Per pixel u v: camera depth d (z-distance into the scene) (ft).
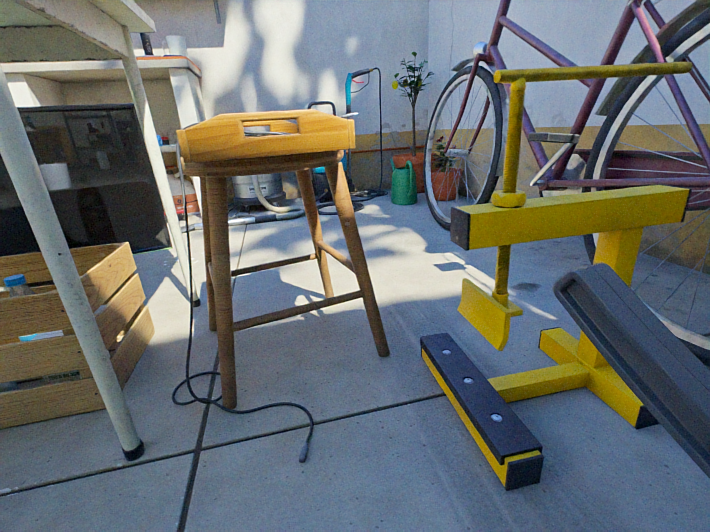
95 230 4.572
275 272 4.327
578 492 1.592
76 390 2.184
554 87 5.067
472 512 1.540
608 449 1.784
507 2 4.062
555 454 1.776
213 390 2.390
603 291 0.715
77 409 2.226
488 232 1.656
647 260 3.955
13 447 2.037
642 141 3.979
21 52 2.625
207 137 1.691
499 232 1.667
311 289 3.799
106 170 4.438
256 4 7.514
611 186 2.727
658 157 2.640
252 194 7.507
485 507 1.556
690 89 3.470
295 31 7.835
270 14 7.628
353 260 2.385
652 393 0.665
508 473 1.576
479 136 7.014
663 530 1.428
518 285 3.575
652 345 0.651
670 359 0.637
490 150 6.730
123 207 4.630
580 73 1.549
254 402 2.255
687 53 2.353
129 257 2.857
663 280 3.477
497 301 1.870
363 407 2.156
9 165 1.371
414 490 1.648
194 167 1.979
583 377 2.155
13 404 2.125
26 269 2.762
